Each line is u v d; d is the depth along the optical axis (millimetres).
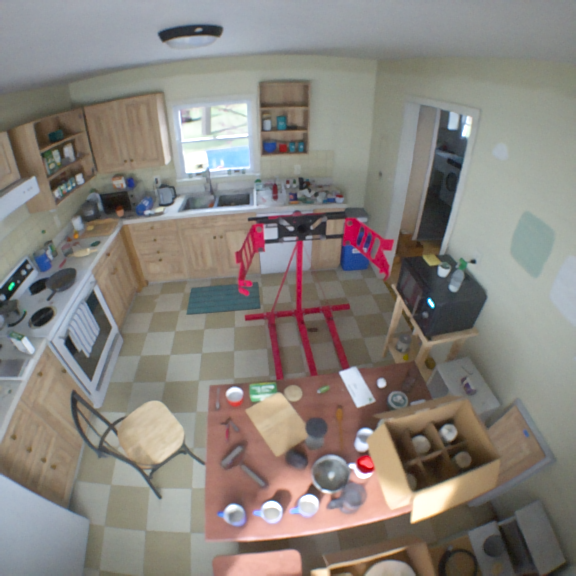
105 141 2603
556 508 949
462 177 1804
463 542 1098
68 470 1456
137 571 1135
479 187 1667
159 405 1694
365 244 3473
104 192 2887
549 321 1196
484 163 1583
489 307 1673
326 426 1182
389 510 995
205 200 3346
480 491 861
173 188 3075
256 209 3020
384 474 966
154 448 1463
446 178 5468
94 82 2460
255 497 1057
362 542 1374
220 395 1477
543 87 1017
